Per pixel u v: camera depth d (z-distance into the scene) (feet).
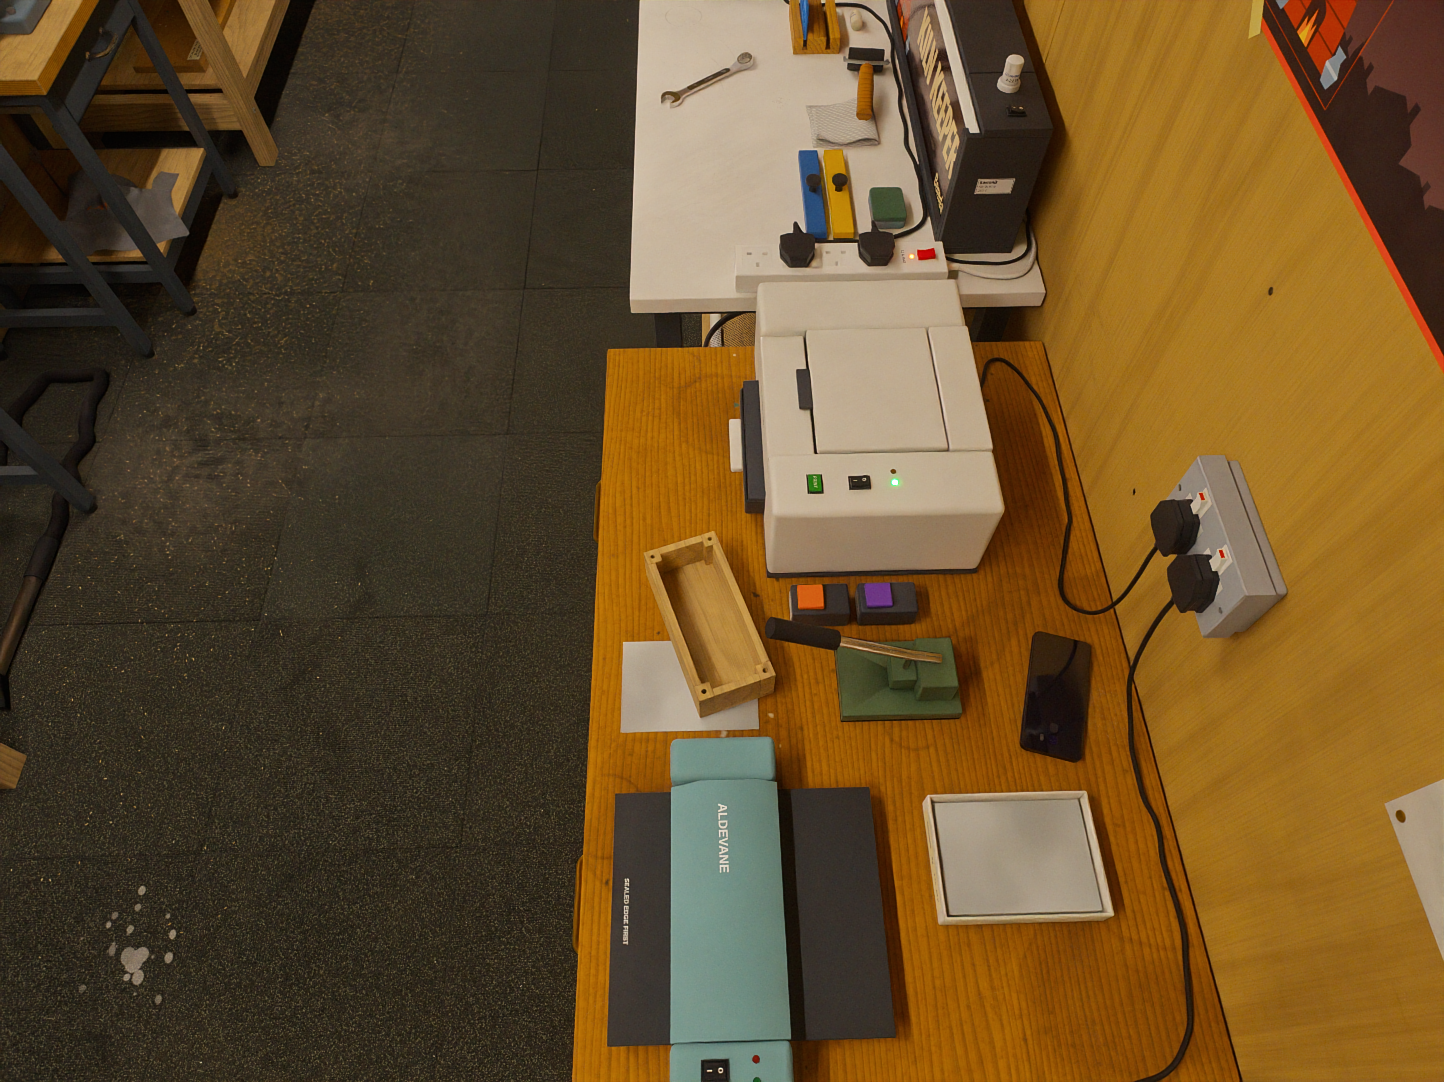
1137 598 3.557
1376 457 2.270
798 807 3.222
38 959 5.611
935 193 4.650
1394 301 2.200
